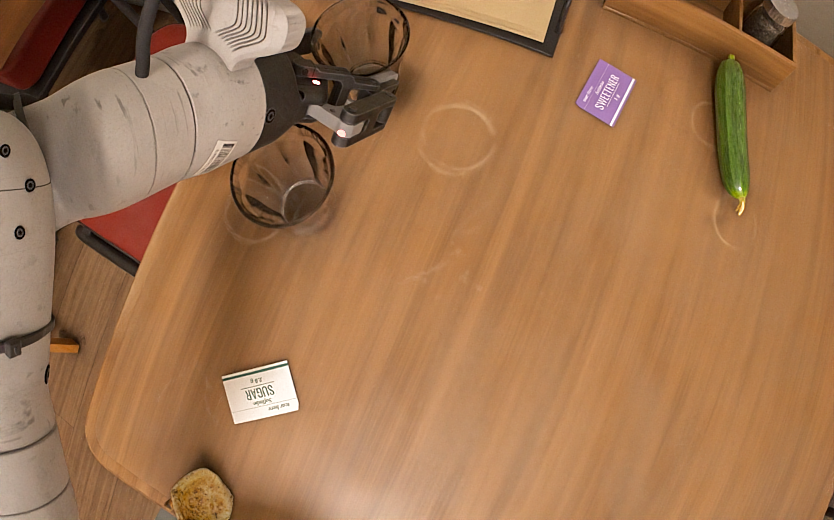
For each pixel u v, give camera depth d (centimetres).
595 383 43.4
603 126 47.9
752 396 42.7
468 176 47.0
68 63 135.3
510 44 49.7
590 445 42.4
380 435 42.8
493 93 48.6
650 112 48.3
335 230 46.2
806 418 42.0
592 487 41.6
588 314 44.6
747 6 47.5
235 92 25.8
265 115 28.5
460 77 49.0
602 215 46.3
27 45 72.9
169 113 22.3
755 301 44.5
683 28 47.4
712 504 40.8
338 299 45.0
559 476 41.9
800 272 45.0
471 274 45.3
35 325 16.0
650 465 41.8
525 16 47.8
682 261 45.4
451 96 48.6
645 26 50.1
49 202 16.0
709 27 45.2
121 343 44.3
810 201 46.5
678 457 41.9
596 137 47.7
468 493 41.7
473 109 48.3
